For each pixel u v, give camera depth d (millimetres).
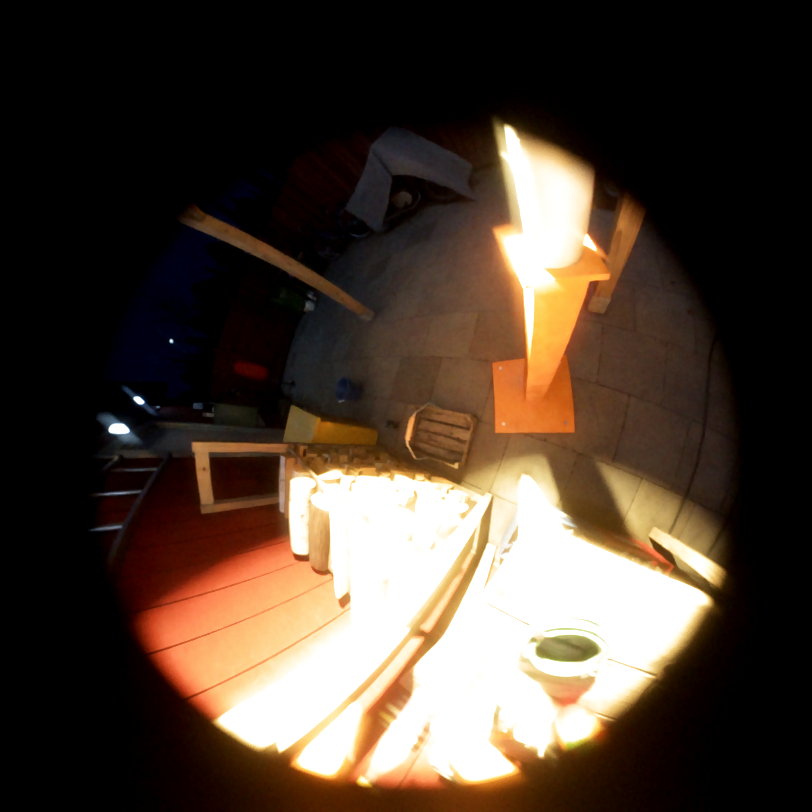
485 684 124
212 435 1285
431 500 651
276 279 2228
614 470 563
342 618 411
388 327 1442
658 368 380
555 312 222
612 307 475
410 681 227
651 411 432
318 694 74
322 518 470
